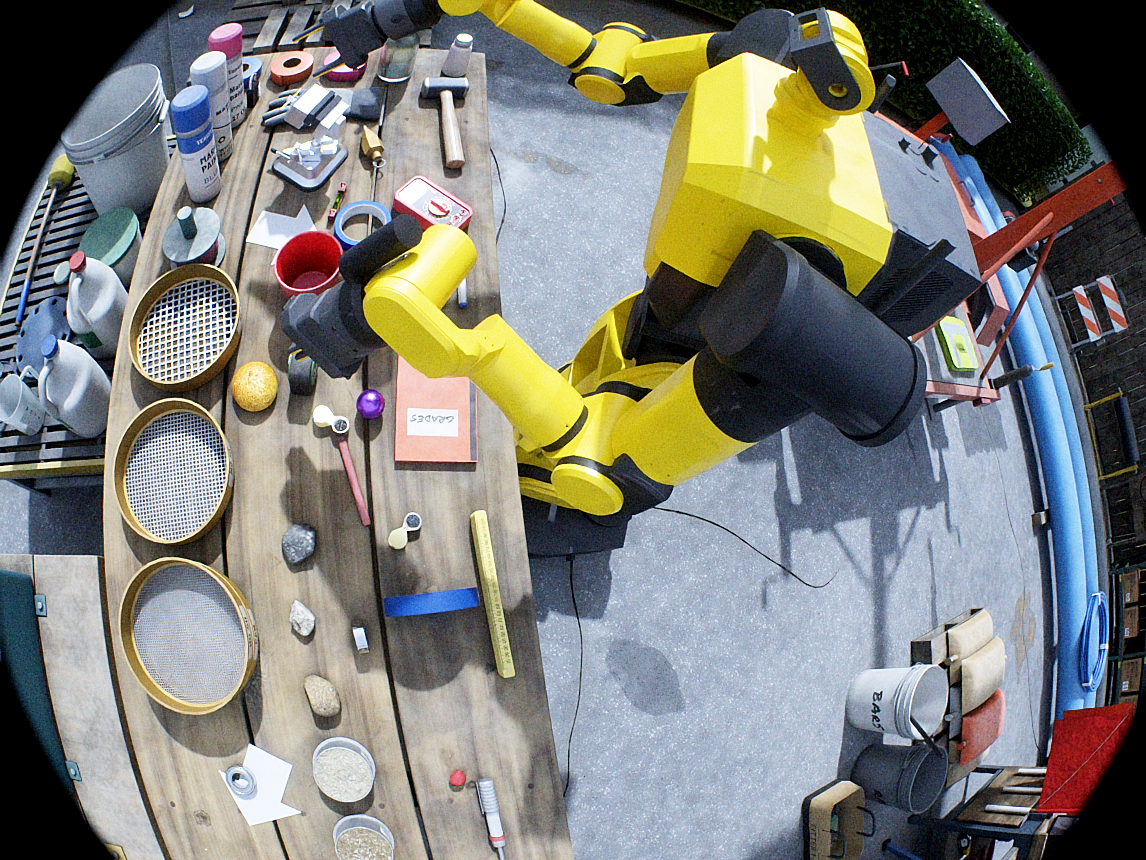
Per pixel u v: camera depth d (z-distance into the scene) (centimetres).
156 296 66.9
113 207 90.6
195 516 65.5
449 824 67.9
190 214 61.8
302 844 58.6
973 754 185.1
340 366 61.4
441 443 80.6
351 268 49.3
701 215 42.5
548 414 56.3
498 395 55.3
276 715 63.4
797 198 38.0
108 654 68.3
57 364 67.8
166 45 84.1
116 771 61.0
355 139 87.9
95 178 77.2
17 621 53.0
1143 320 332.9
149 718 54.7
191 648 59.9
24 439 78.2
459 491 81.2
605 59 64.7
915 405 35.8
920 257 40.7
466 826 68.7
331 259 76.3
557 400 56.4
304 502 72.4
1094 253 384.2
